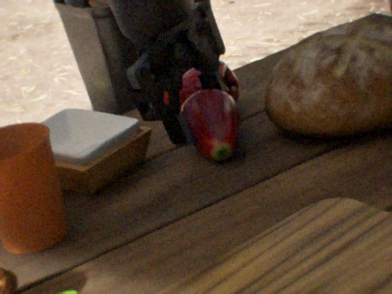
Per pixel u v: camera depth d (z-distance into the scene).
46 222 0.887
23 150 0.924
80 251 0.882
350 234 0.779
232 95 1.073
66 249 0.891
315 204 0.834
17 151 0.924
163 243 0.864
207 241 0.852
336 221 0.802
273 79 0.989
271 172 0.944
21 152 0.925
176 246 0.855
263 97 1.114
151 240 0.874
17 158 0.851
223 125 0.969
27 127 0.913
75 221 0.936
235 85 1.089
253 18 3.831
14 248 0.896
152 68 0.953
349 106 0.927
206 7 0.998
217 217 0.886
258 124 1.050
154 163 1.016
